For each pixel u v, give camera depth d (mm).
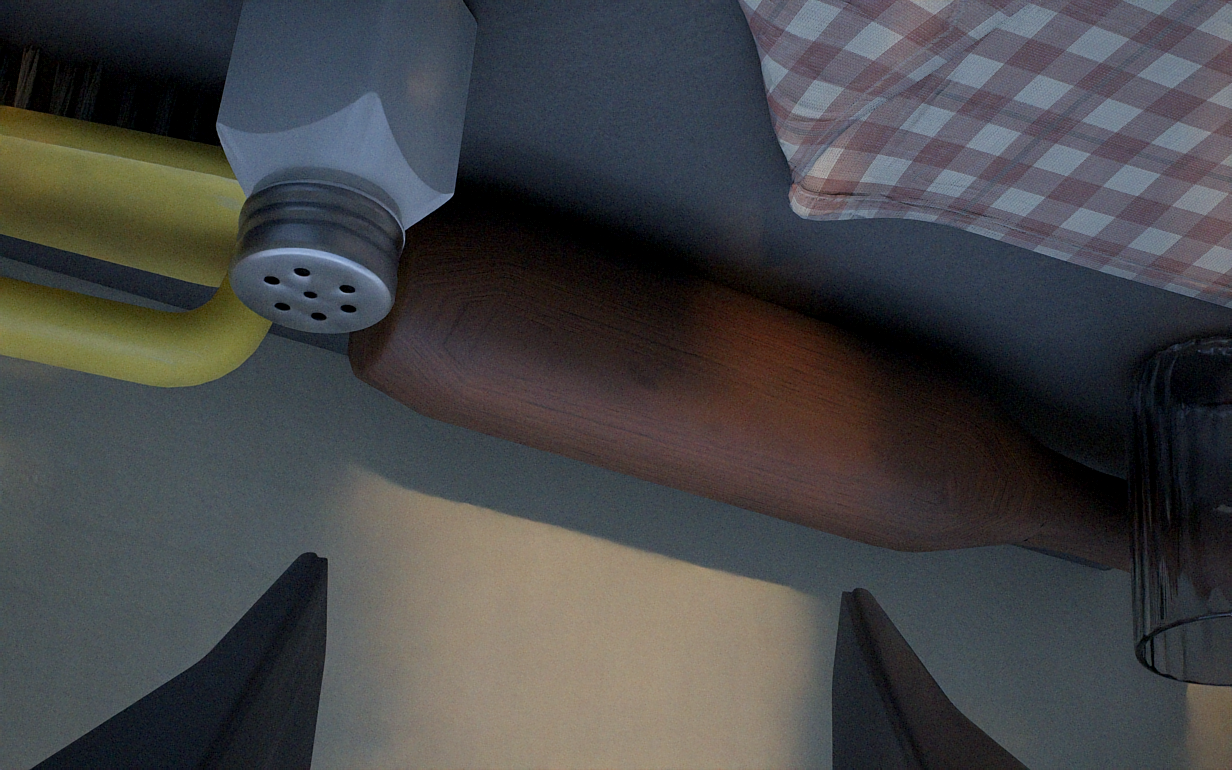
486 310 528
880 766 170
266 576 617
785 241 573
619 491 691
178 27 503
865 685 178
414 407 554
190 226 524
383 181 436
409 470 657
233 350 507
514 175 553
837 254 577
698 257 585
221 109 445
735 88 508
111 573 594
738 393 559
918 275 584
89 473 604
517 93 518
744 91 509
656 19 485
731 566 699
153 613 594
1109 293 585
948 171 531
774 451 568
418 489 655
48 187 512
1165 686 769
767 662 689
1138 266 567
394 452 657
